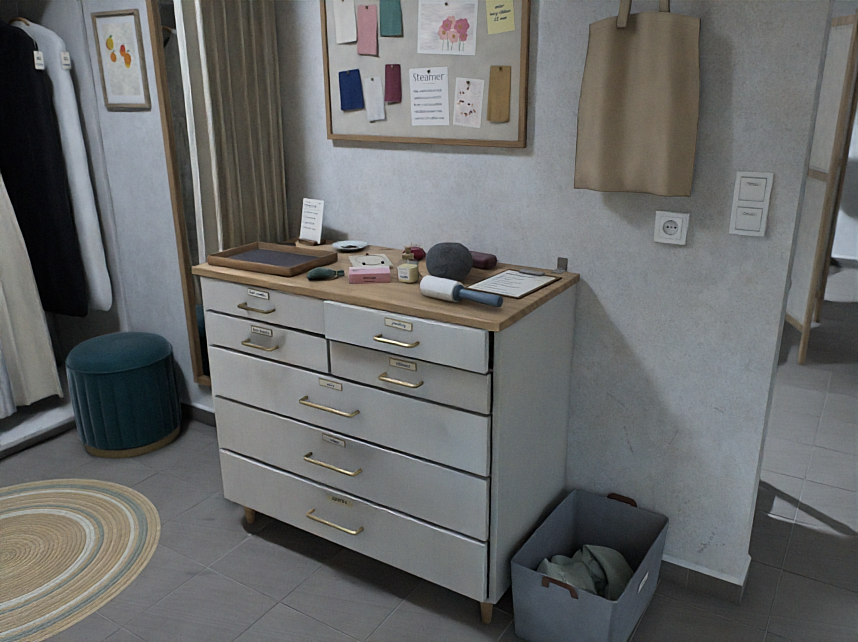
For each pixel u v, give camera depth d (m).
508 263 2.127
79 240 3.027
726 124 1.709
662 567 2.126
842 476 2.673
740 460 1.920
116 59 2.783
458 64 2.018
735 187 1.728
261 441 2.184
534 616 1.867
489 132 2.026
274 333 2.018
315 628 1.967
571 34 1.843
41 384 3.048
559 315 1.940
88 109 2.932
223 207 2.274
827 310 4.525
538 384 1.892
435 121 2.107
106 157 2.999
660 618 1.988
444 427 1.784
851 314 4.446
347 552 2.280
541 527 1.996
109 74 2.830
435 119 2.105
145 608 2.051
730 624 1.964
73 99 2.839
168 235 2.926
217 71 2.135
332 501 2.077
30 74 2.704
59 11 2.856
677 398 1.965
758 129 1.676
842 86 3.306
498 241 2.124
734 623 1.967
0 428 2.967
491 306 1.723
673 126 1.704
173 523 2.440
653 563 1.966
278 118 2.386
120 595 2.103
